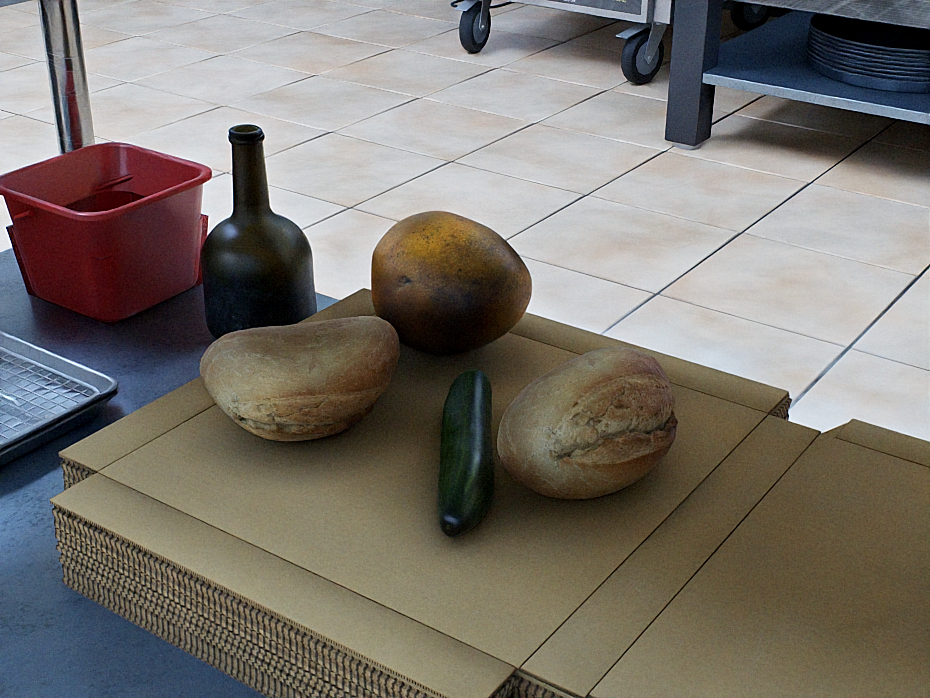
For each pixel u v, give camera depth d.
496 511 0.911
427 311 1.050
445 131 2.710
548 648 0.784
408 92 2.958
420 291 1.049
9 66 3.128
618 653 0.780
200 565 0.854
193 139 2.653
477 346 1.083
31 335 1.320
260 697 0.858
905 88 2.412
